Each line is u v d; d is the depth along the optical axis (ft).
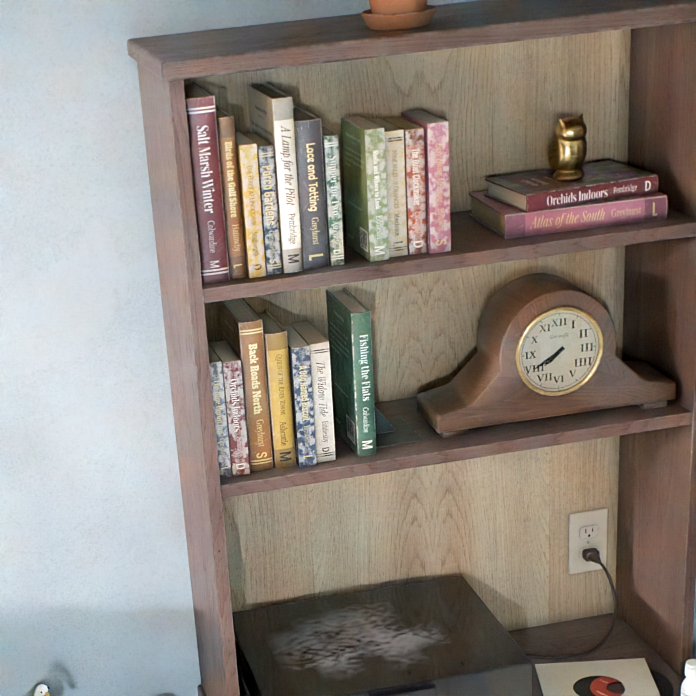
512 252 7.323
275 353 7.407
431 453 7.677
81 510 8.379
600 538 9.028
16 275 7.777
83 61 7.415
